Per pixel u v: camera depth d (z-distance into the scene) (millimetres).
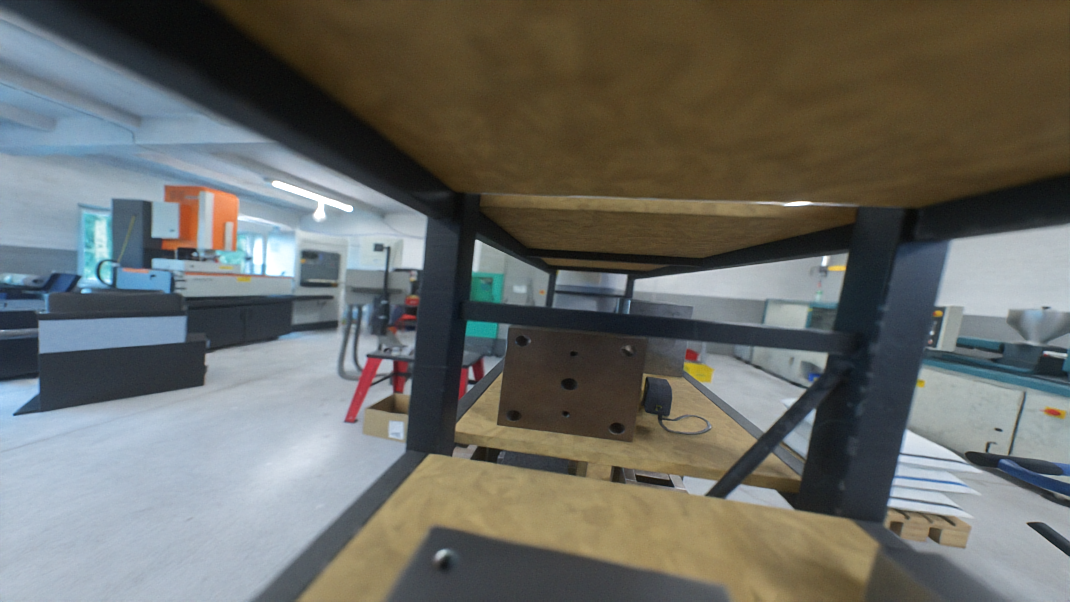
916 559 178
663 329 285
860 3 82
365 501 240
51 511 1008
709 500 270
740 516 253
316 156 155
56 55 1642
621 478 587
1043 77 102
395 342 2572
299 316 4026
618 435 364
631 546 215
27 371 1982
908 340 248
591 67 112
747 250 481
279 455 1393
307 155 155
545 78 120
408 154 206
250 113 116
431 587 148
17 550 870
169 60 90
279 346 3271
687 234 409
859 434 257
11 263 2733
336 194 4115
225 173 3507
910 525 1150
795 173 192
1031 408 1565
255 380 2268
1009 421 1627
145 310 1846
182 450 1378
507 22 96
